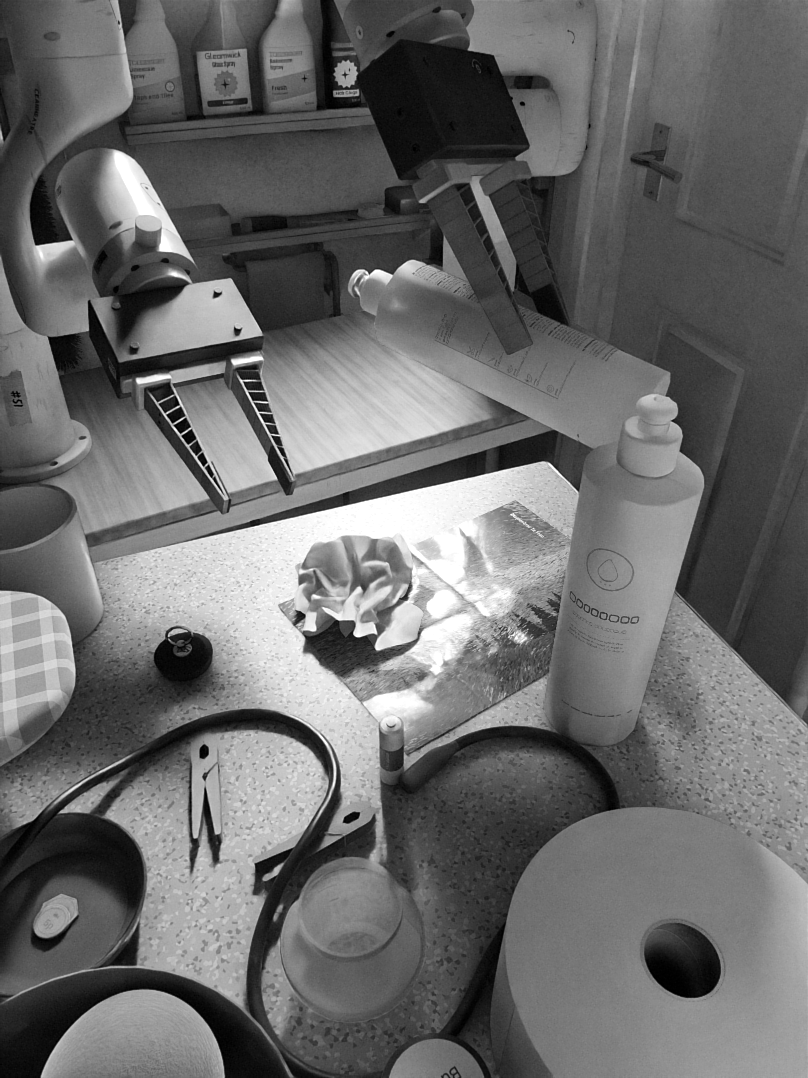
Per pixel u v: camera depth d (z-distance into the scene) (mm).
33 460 845
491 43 856
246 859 446
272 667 559
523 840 456
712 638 583
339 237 1450
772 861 364
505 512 702
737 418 1234
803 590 1176
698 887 354
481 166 498
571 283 1414
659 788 483
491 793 480
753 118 1060
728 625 1351
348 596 606
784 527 1184
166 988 338
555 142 916
